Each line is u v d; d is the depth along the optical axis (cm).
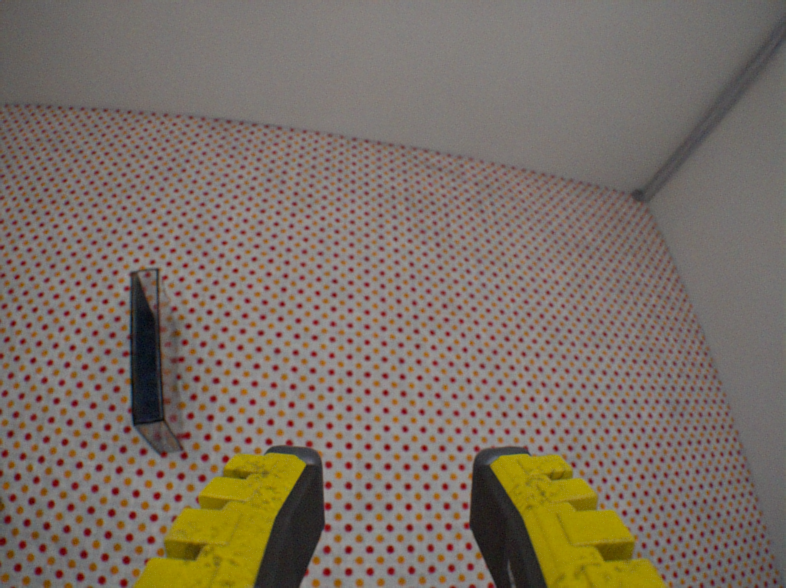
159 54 61.3
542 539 6.9
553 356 61.9
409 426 51.7
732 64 62.7
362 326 57.5
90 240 54.6
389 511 46.0
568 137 77.7
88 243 54.3
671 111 71.9
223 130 71.2
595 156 81.3
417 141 78.4
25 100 64.2
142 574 5.7
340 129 75.7
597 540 6.6
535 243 73.5
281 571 6.7
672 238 81.8
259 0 56.1
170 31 58.5
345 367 53.9
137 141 65.8
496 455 9.8
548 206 79.8
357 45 62.8
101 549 37.1
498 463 9.6
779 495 53.5
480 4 57.7
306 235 63.3
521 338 62.3
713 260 71.6
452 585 43.2
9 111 63.4
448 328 60.4
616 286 72.9
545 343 62.8
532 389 58.2
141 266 54.5
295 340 54.3
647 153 80.3
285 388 50.7
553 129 76.3
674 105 70.8
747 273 64.4
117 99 67.0
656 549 49.5
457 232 70.5
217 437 46.0
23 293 48.4
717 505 54.7
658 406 61.5
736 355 65.2
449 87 69.3
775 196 59.6
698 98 69.1
